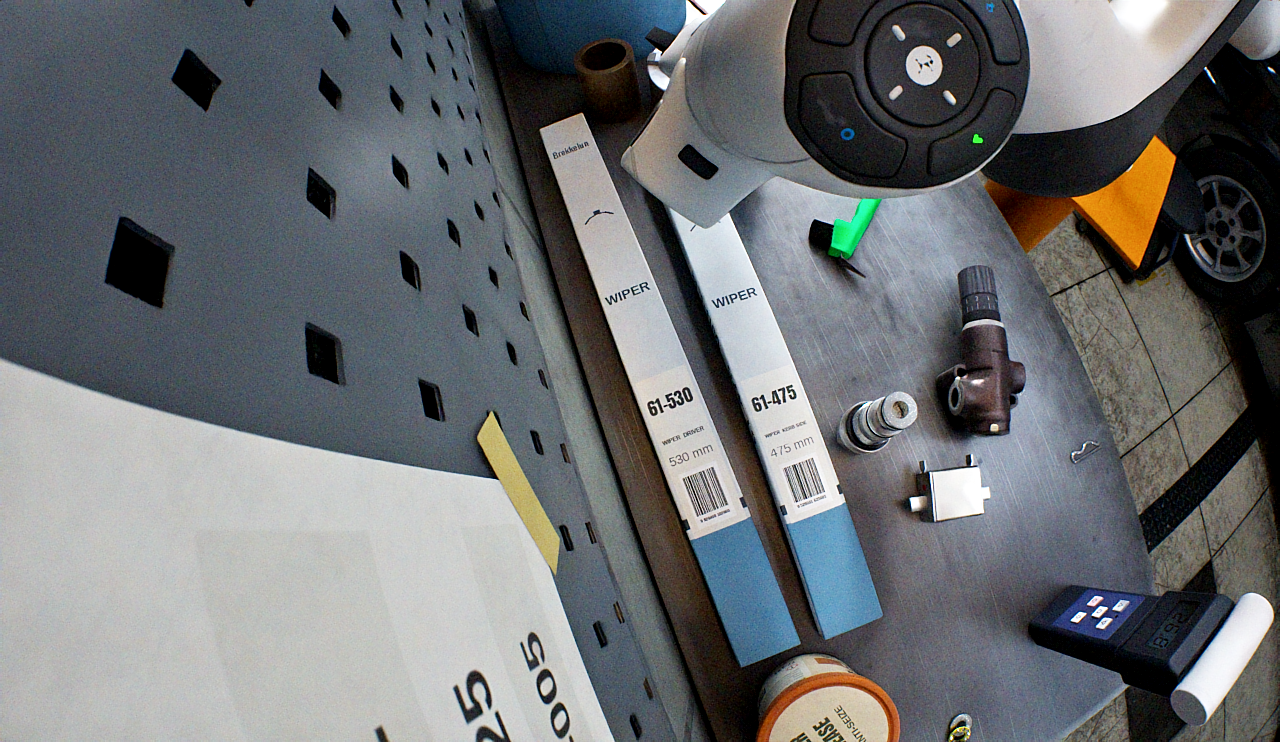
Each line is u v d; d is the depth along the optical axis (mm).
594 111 525
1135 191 480
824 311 454
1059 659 338
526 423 179
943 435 412
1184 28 94
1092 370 1253
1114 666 231
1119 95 117
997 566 374
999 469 397
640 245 490
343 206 92
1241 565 961
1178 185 965
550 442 202
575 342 469
